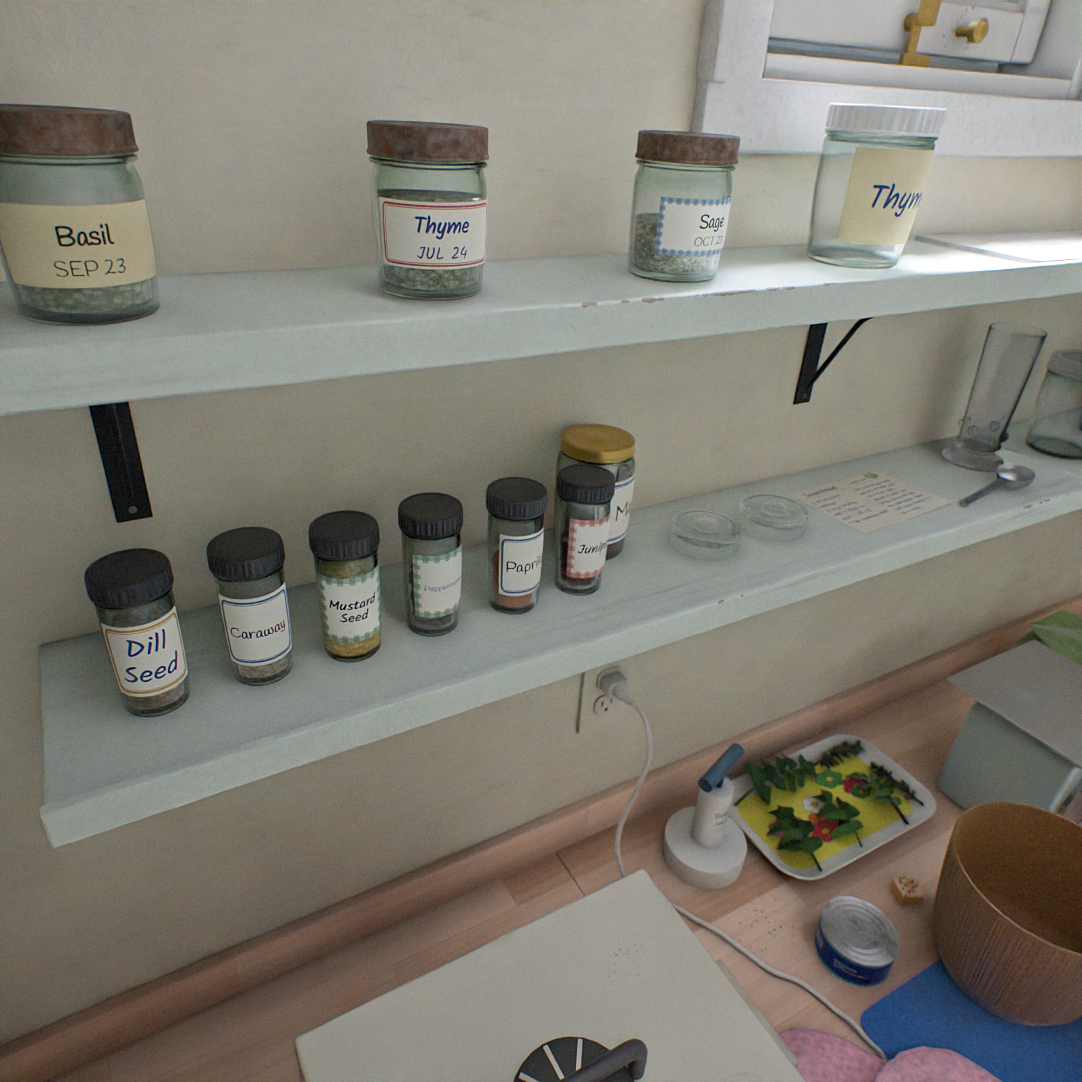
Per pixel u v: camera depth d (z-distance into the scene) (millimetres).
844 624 1158
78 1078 770
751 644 1061
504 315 446
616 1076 552
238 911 814
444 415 672
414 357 430
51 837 453
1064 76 880
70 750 499
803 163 740
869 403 952
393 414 648
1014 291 674
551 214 637
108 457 551
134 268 409
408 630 626
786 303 549
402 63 535
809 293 556
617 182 654
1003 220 921
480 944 908
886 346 919
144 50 465
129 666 503
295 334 393
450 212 470
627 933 650
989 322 997
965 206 877
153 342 364
